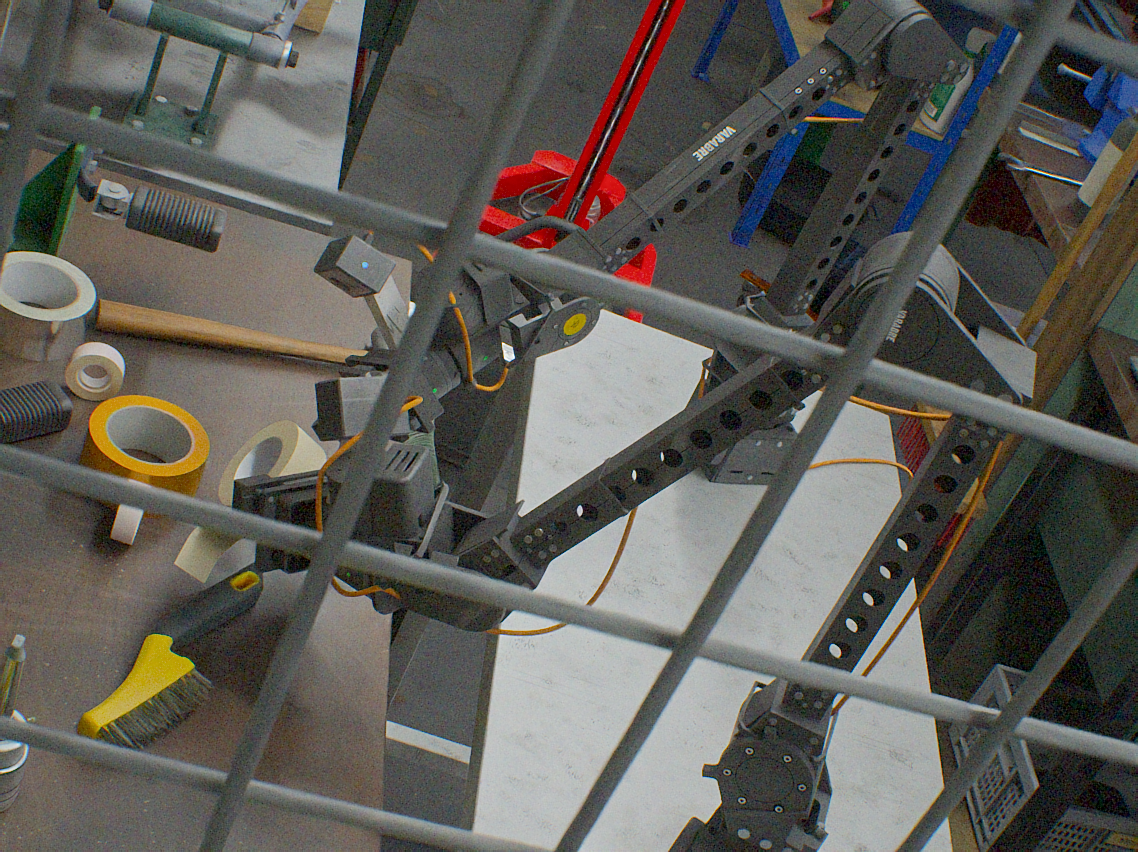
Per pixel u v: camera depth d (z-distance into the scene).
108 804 1.297
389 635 1.560
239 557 1.564
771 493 0.233
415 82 4.459
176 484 1.548
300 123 2.245
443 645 2.884
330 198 0.209
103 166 2.021
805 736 1.326
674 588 1.744
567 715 1.545
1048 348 2.717
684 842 1.400
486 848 0.278
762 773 1.341
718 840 1.396
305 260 1.980
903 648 1.807
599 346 2.045
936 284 1.131
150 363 1.731
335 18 2.531
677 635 0.253
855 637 1.290
